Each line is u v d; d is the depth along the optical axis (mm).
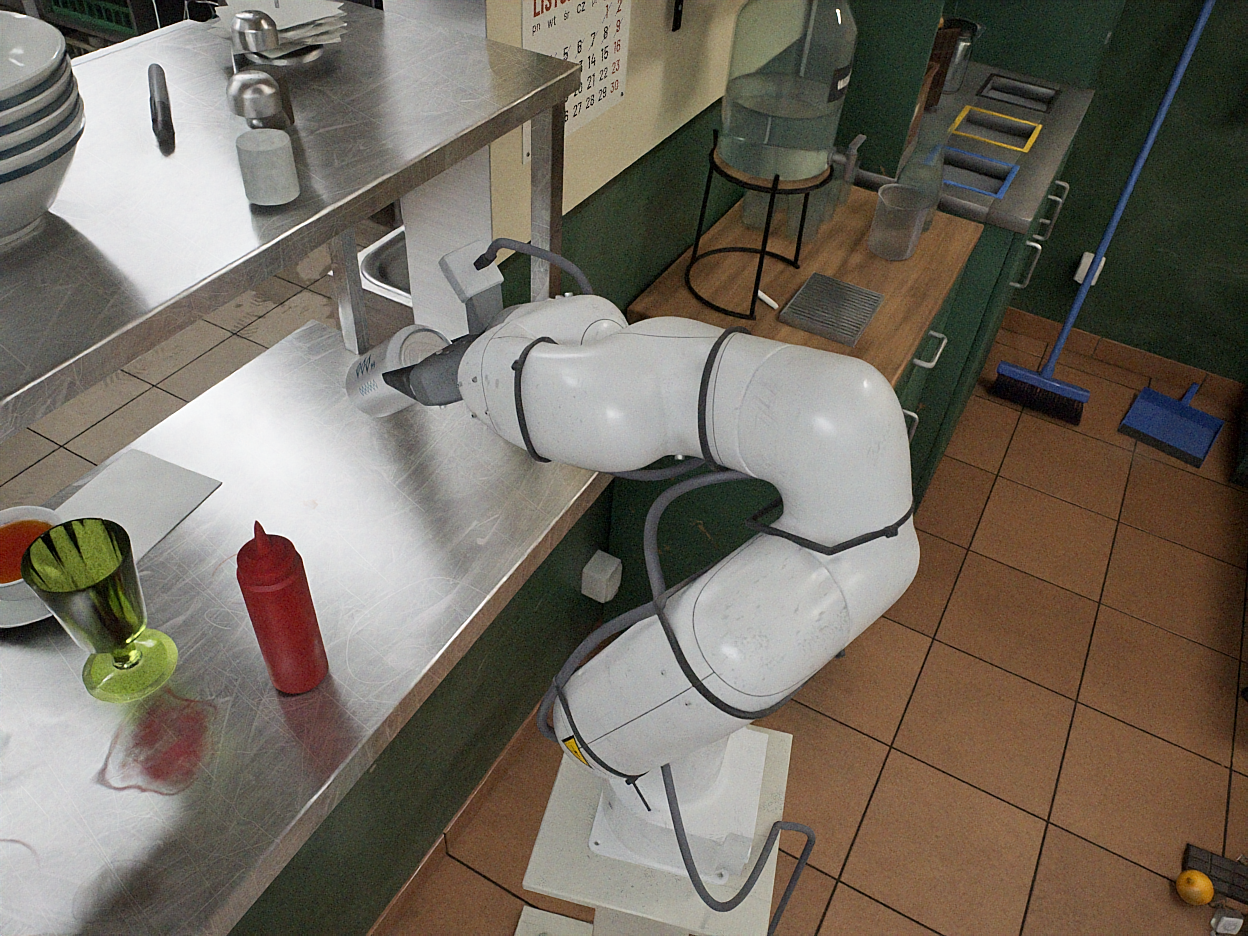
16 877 758
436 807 1637
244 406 1193
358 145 742
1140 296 2900
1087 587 2353
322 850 1309
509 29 967
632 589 1942
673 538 1785
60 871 764
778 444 501
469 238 1101
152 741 853
